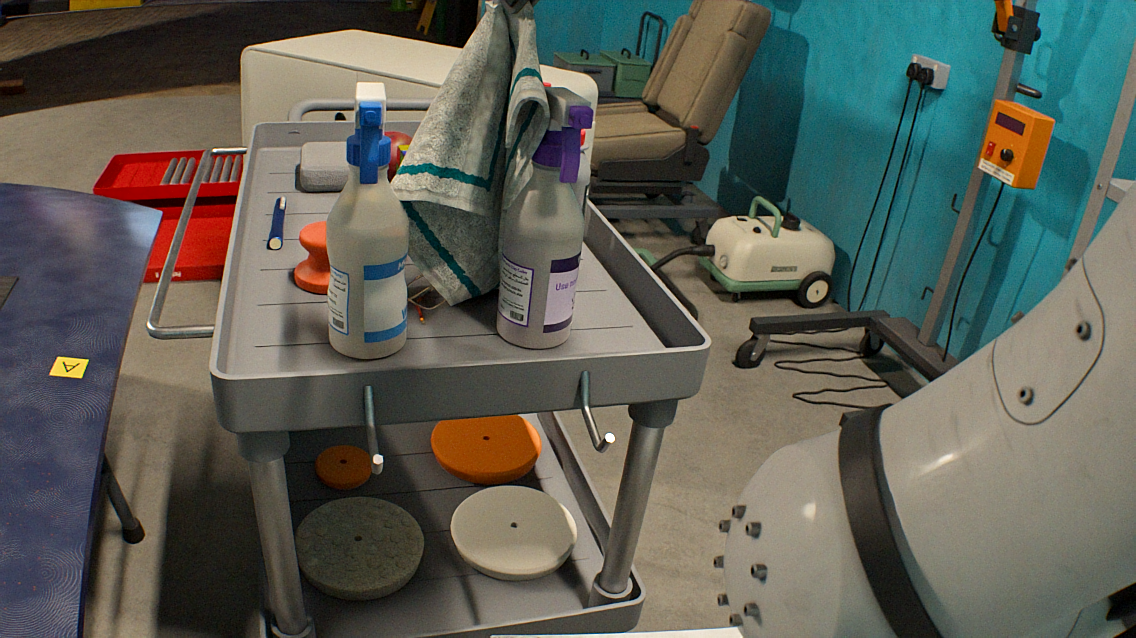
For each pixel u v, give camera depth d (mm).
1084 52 1745
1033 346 223
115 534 1492
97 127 3930
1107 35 1662
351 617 835
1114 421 186
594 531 1007
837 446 272
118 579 1388
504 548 931
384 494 1024
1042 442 208
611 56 4230
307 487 1015
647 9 4350
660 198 3715
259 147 1165
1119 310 186
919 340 2261
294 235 908
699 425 2122
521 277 708
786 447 294
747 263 2691
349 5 8740
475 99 685
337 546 891
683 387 704
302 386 589
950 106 2269
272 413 593
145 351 2110
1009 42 1808
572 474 1088
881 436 262
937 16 2269
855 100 2720
